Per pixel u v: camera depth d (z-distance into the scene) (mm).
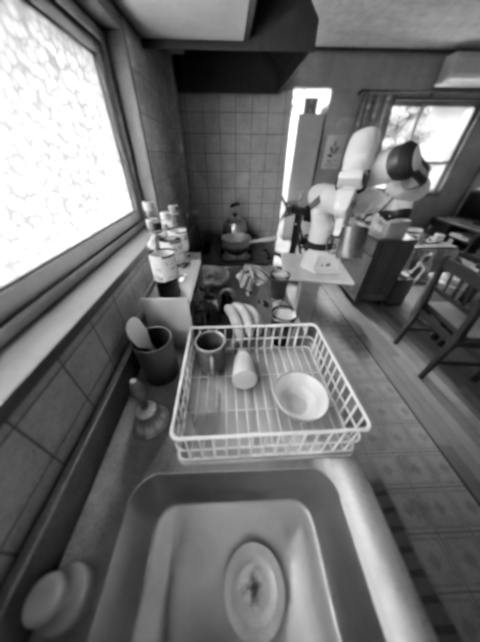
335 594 392
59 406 345
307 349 666
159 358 510
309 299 1230
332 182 3476
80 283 458
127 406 524
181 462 414
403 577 313
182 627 378
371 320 2074
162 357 514
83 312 374
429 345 1803
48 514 304
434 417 1304
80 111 509
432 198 3671
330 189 897
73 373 377
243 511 501
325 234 1002
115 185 662
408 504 977
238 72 1162
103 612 301
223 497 499
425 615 287
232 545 458
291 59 968
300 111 3089
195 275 734
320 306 2263
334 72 2731
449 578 806
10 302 329
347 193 599
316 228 1004
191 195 1524
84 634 274
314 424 487
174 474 416
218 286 965
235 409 497
